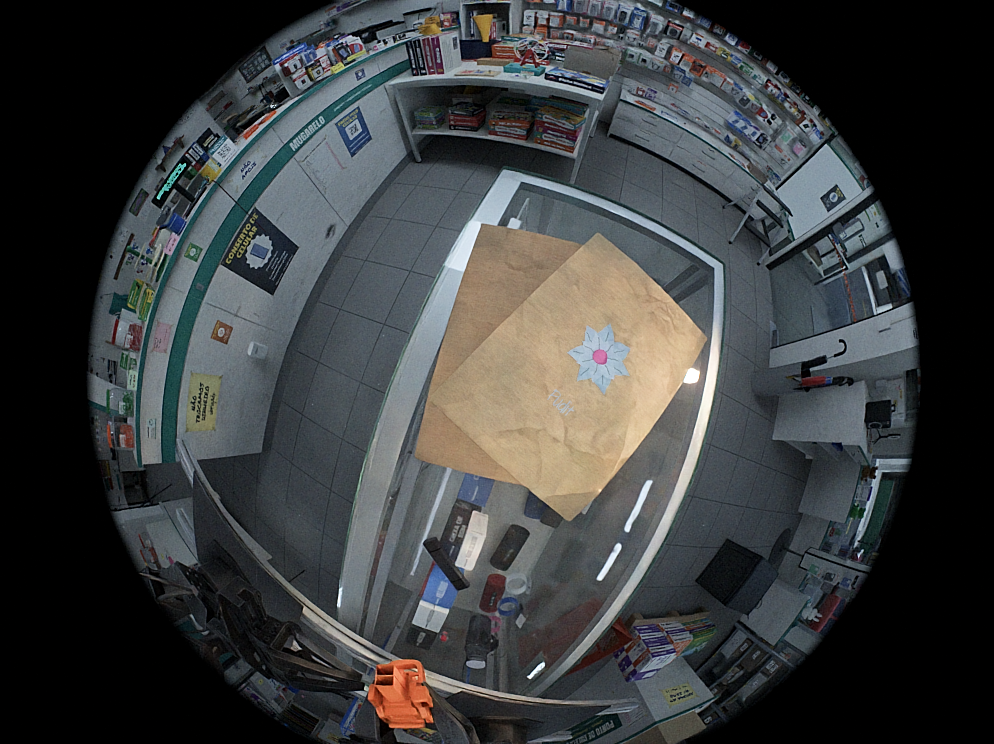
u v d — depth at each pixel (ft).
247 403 3.297
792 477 4.084
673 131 3.857
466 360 1.078
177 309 1.387
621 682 2.566
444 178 4.907
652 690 1.842
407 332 4.462
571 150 3.780
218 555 0.733
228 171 1.177
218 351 2.398
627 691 2.164
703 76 1.688
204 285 1.767
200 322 1.894
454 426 1.052
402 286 4.565
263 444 3.898
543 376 1.074
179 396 1.680
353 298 4.542
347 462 4.185
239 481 4.030
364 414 4.292
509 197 1.221
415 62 2.028
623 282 1.127
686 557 3.944
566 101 3.557
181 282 1.320
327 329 4.470
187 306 1.563
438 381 1.072
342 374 4.370
